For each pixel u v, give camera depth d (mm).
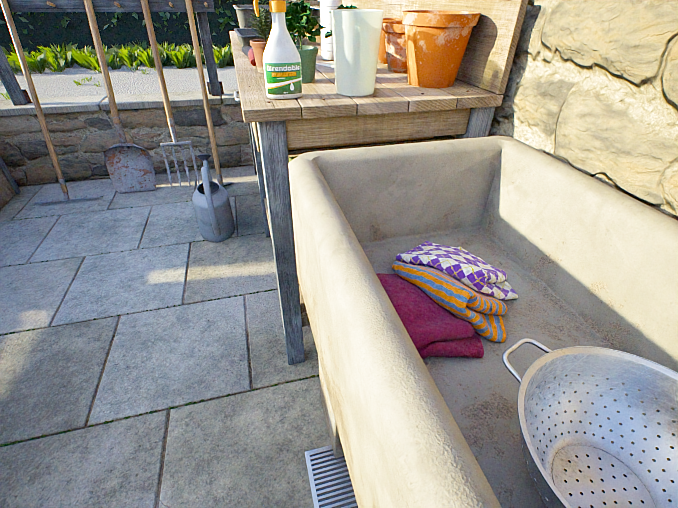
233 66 6312
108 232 1966
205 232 1876
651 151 592
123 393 1184
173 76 5536
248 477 985
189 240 1910
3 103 2229
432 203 818
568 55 711
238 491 957
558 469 424
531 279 736
